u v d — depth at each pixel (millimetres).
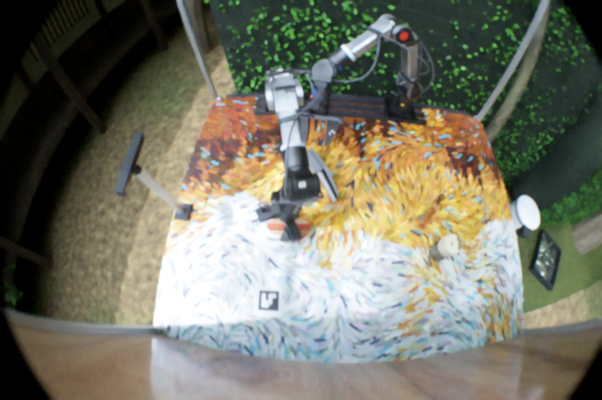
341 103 905
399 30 493
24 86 1108
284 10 687
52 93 1686
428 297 615
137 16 2745
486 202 739
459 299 604
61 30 1312
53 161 2032
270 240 697
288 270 660
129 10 2475
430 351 546
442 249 587
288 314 608
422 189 762
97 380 158
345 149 831
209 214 733
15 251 967
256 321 599
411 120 862
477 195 751
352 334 582
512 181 1598
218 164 814
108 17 2097
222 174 795
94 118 1972
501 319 560
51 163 1998
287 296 629
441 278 636
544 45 527
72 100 1585
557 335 332
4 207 1138
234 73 964
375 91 1022
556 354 222
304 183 498
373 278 646
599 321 201
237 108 933
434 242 684
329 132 689
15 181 1286
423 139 855
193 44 680
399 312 602
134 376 225
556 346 263
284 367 475
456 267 647
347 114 882
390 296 622
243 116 910
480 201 741
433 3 570
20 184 1256
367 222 717
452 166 803
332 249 684
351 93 1067
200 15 2216
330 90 631
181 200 756
